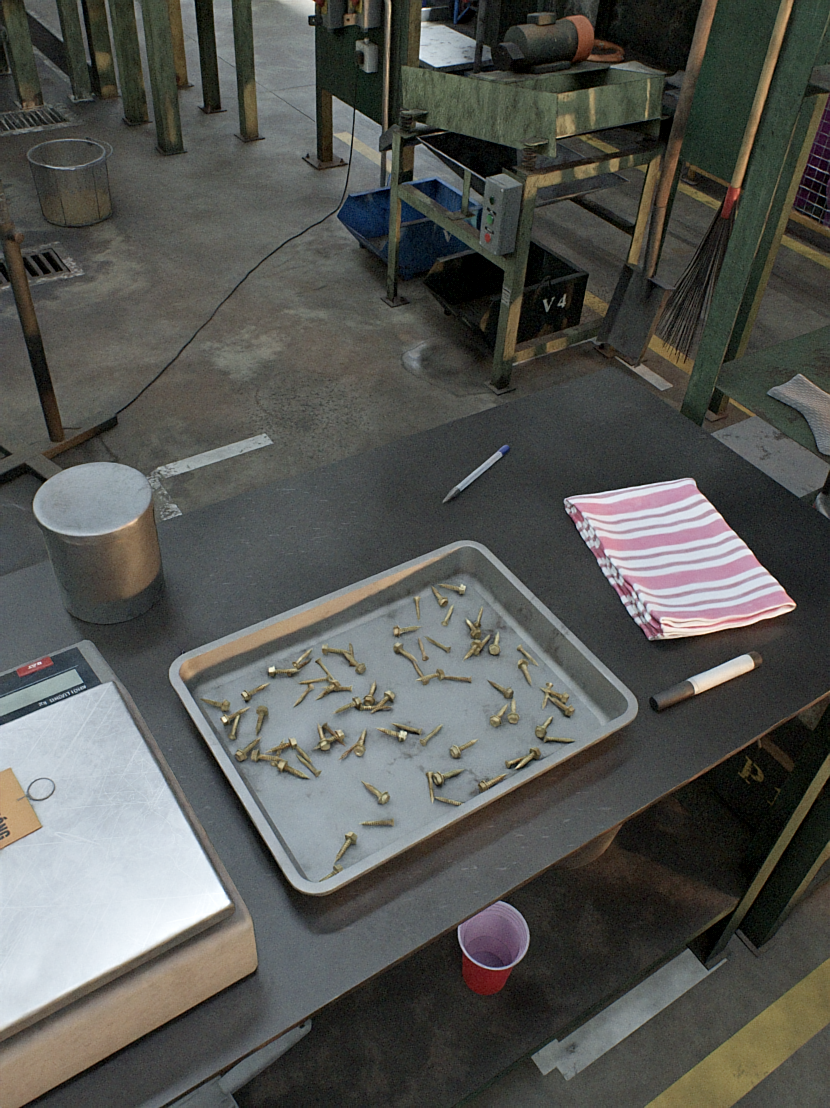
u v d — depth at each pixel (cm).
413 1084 124.0
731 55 234.0
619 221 279.2
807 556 109.7
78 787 69.8
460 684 92.9
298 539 107.0
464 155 286.8
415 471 117.1
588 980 135.1
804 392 126.9
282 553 105.3
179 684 86.3
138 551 92.5
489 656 95.8
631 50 483.5
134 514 90.1
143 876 65.1
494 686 92.6
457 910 76.3
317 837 80.1
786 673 96.6
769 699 94.0
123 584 93.4
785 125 105.4
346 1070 124.8
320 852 79.1
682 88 233.9
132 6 392.4
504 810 83.2
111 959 60.9
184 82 459.7
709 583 103.9
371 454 119.1
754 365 132.0
